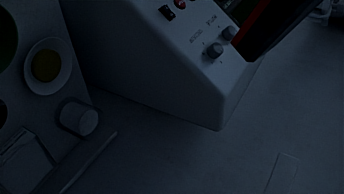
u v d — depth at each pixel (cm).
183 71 50.6
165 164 61.2
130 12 48.3
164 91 57.0
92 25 55.9
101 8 51.4
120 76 61.8
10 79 44.7
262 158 60.4
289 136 64.3
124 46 54.8
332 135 63.3
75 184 58.6
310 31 100.7
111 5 49.5
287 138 63.9
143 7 48.3
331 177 55.0
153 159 62.5
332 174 55.5
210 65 51.4
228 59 54.9
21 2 42.1
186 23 52.5
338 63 84.6
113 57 58.8
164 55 50.6
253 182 56.1
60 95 56.1
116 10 49.7
